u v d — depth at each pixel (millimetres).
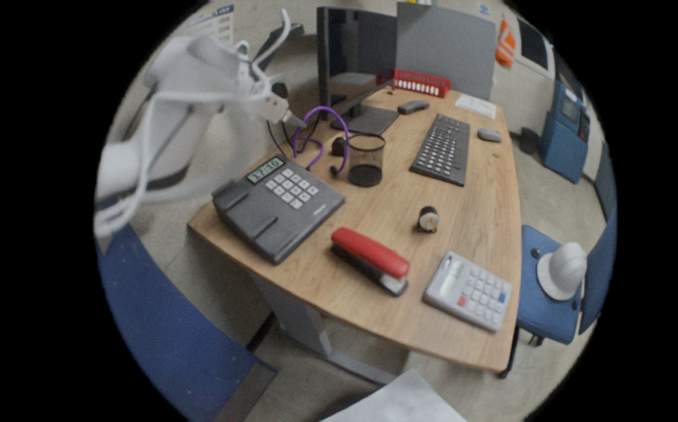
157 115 148
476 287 358
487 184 582
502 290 352
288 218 452
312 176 526
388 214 501
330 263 419
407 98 1041
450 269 385
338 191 551
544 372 704
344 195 542
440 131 745
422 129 792
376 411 371
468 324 331
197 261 546
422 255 429
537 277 669
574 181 1877
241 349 585
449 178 572
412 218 493
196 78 148
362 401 389
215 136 487
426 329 332
